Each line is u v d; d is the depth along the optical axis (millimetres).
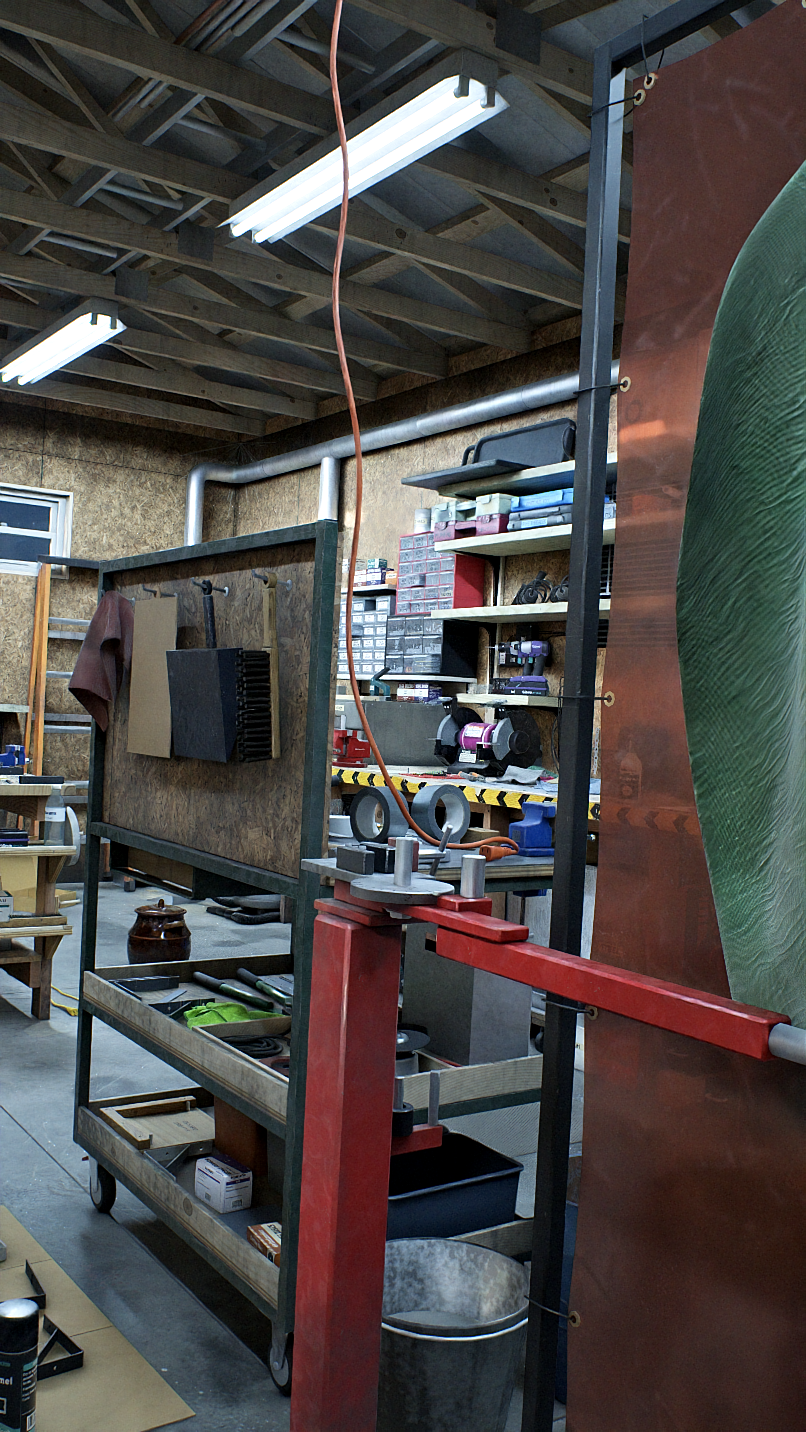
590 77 3120
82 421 7089
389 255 5246
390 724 5449
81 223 4249
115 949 5380
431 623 5666
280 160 4674
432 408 5990
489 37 2935
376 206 4971
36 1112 3248
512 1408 1969
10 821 6945
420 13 2820
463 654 5583
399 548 5886
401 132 3137
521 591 5154
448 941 1233
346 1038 1351
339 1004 1355
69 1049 3840
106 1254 2443
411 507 6107
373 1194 1379
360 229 4175
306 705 1970
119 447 7222
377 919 1350
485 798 4254
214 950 5475
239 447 7660
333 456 6547
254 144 3750
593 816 3812
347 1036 1352
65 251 6065
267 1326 2194
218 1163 2317
